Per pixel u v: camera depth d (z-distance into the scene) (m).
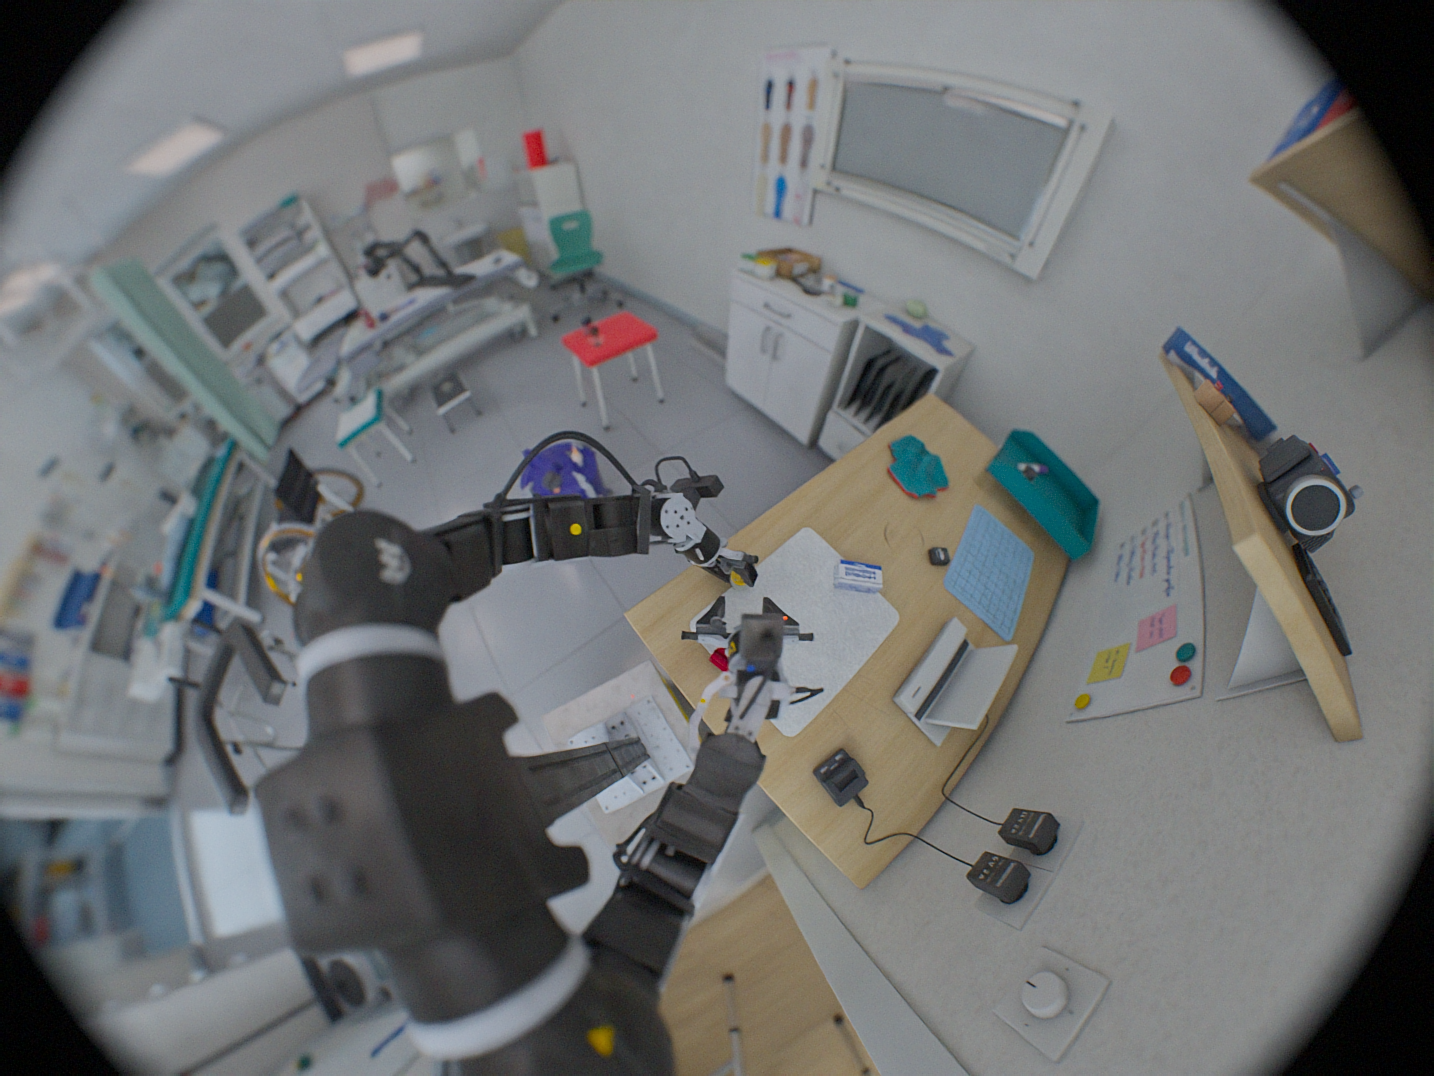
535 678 1.240
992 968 0.125
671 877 0.239
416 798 0.088
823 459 1.773
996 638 0.579
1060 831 0.204
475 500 1.654
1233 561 0.157
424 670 0.152
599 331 1.580
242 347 1.607
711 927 0.787
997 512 0.735
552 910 0.114
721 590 0.643
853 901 0.382
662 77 0.978
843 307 1.160
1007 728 0.478
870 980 0.201
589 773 0.338
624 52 0.913
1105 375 0.647
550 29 0.897
